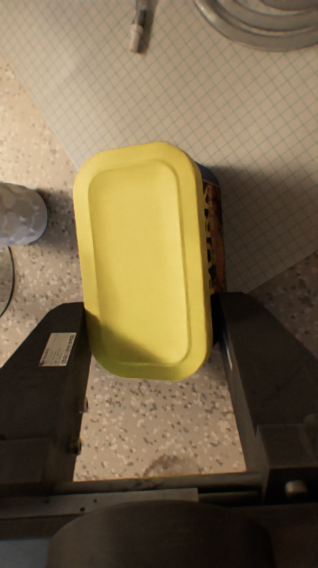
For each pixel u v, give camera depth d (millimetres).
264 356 141
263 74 178
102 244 163
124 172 156
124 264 161
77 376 151
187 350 155
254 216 188
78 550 85
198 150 193
